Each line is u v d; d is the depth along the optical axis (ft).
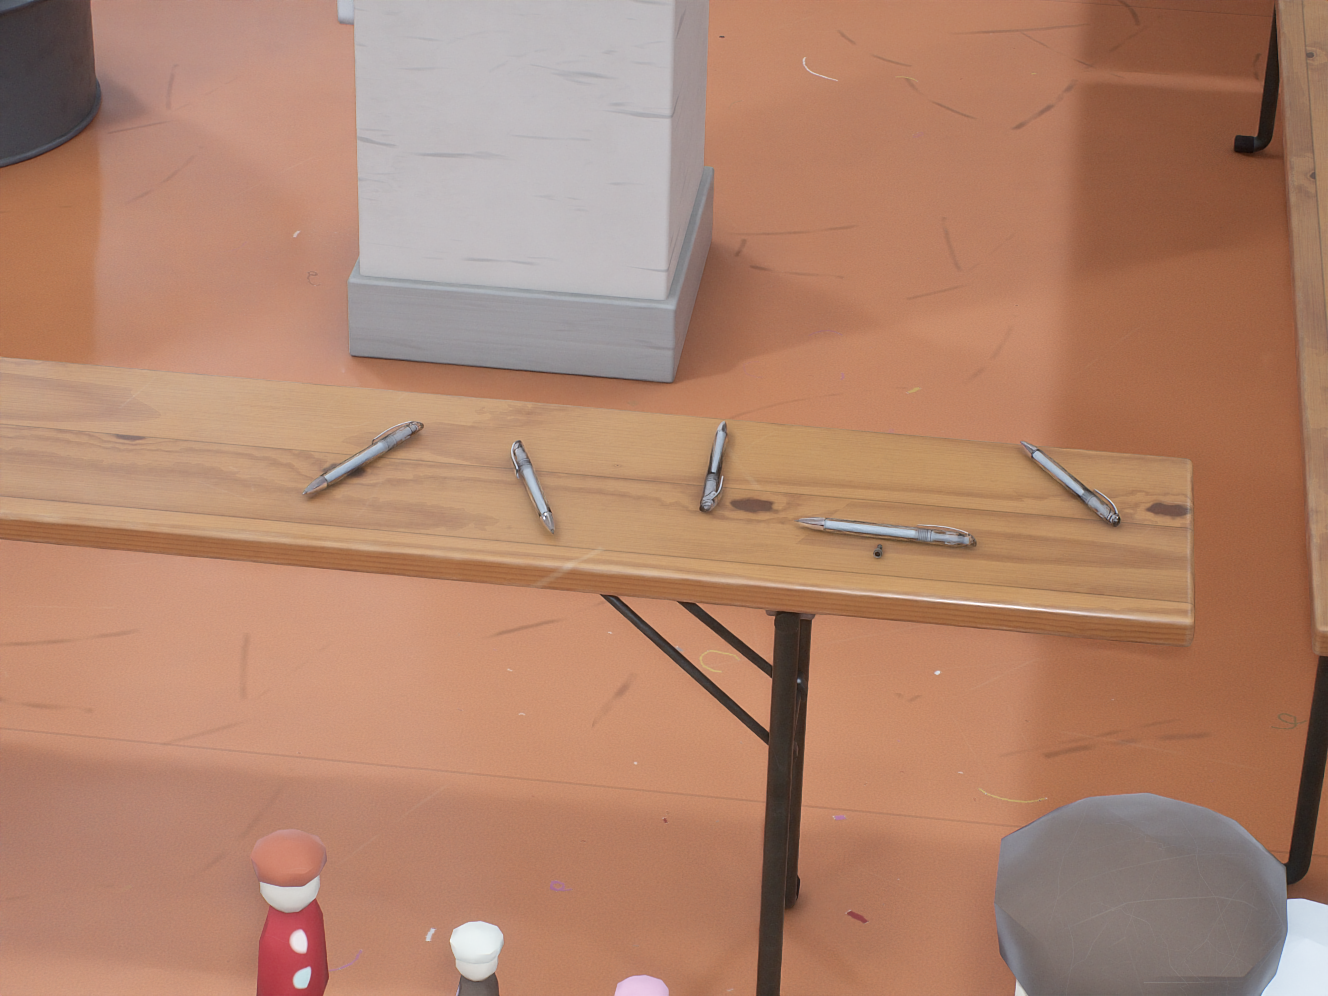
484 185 12.108
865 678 10.742
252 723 10.437
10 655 10.729
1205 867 3.903
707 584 8.355
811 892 9.771
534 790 10.170
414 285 12.315
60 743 10.318
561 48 11.795
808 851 9.941
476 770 10.252
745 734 10.454
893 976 9.448
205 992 9.310
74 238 13.291
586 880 9.792
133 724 10.415
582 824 10.028
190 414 8.981
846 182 13.919
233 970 9.395
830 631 10.974
